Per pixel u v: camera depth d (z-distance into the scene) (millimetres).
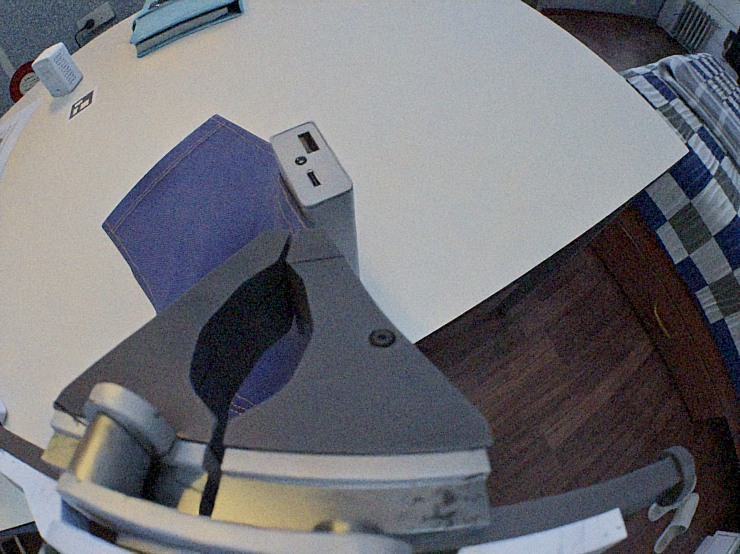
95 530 723
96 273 240
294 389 59
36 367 210
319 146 138
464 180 263
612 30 1729
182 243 243
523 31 356
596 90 318
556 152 277
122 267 241
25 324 223
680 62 595
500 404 901
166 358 65
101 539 714
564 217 253
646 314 915
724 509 658
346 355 66
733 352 566
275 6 377
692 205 577
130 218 253
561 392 905
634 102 317
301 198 129
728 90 710
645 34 1830
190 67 329
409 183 262
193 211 253
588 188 264
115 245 246
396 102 294
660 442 822
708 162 515
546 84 313
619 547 704
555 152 277
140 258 239
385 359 65
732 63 1180
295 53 326
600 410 879
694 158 523
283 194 147
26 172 293
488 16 366
